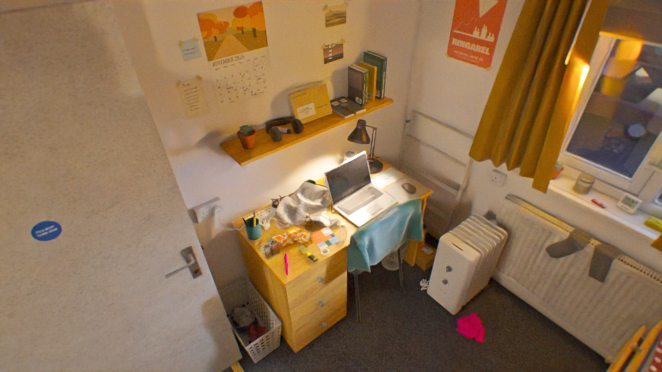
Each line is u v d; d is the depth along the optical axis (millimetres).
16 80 934
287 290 1828
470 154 2184
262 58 1724
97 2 958
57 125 1038
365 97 2074
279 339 2239
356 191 2245
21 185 1056
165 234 1446
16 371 1338
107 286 1399
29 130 1003
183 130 1655
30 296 1233
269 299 2201
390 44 2215
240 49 1635
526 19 1599
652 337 1415
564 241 1990
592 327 2087
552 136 1749
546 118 1788
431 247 2773
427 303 2509
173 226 1451
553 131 1734
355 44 2042
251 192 2097
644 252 1792
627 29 1463
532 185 1956
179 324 1749
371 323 2402
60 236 1196
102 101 1079
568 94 1614
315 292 2015
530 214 2096
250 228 1922
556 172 2002
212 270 2209
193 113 1643
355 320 2421
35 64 942
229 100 1722
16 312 1230
